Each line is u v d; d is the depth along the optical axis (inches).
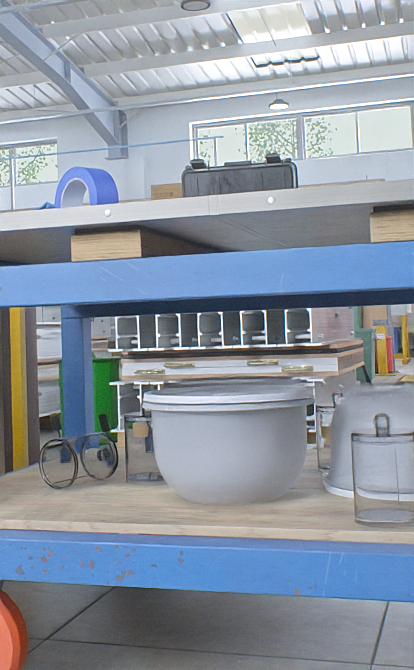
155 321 150.07
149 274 43.06
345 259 40.26
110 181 57.83
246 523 43.80
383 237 39.80
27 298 44.97
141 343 142.84
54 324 190.85
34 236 47.17
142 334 143.54
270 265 41.29
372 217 40.00
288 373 143.10
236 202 40.73
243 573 40.87
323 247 40.61
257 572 40.68
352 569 39.41
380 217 39.89
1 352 76.23
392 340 377.79
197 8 359.67
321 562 39.84
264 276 41.34
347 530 41.54
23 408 76.92
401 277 39.47
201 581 41.45
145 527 44.50
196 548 41.60
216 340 144.78
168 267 42.79
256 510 46.89
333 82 511.47
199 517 45.62
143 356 150.83
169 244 47.61
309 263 40.74
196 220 42.86
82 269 44.14
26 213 43.94
